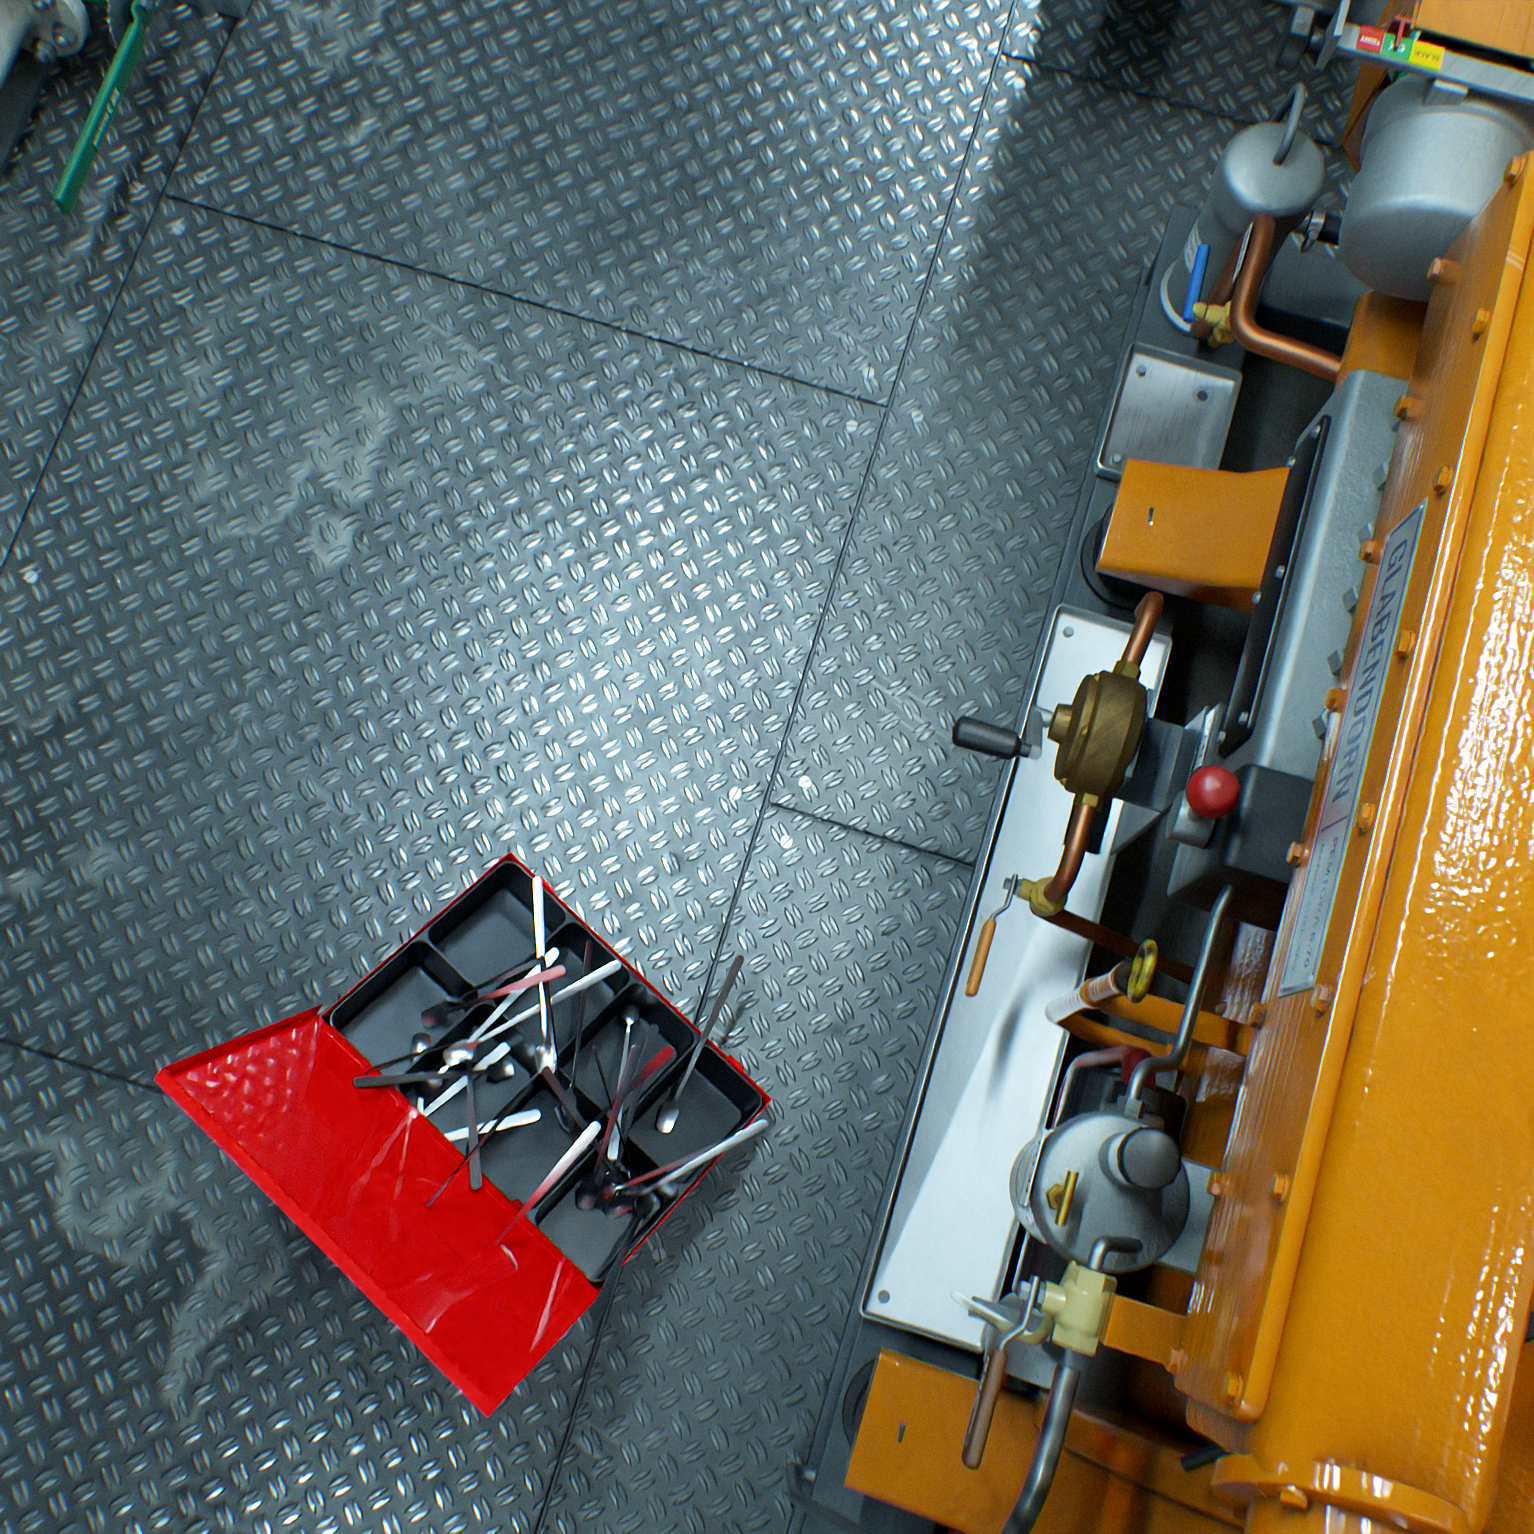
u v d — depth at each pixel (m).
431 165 2.023
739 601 1.907
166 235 1.999
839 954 1.822
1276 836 1.186
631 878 1.838
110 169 2.017
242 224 2.003
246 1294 1.739
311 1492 1.699
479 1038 1.691
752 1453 1.711
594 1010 1.790
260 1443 1.708
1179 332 1.821
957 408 1.961
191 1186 1.762
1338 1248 0.846
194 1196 1.760
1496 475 0.941
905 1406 1.463
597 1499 1.700
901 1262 1.601
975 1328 1.589
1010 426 1.957
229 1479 1.700
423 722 1.873
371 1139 1.529
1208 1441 1.264
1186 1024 1.185
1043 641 1.888
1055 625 1.740
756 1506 1.700
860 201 2.018
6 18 1.833
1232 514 1.615
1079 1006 1.343
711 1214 1.762
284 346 1.970
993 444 1.952
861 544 1.924
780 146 2.033
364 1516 1.694
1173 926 1.798
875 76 2.055
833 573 1.916
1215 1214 0.984
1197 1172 1.093
